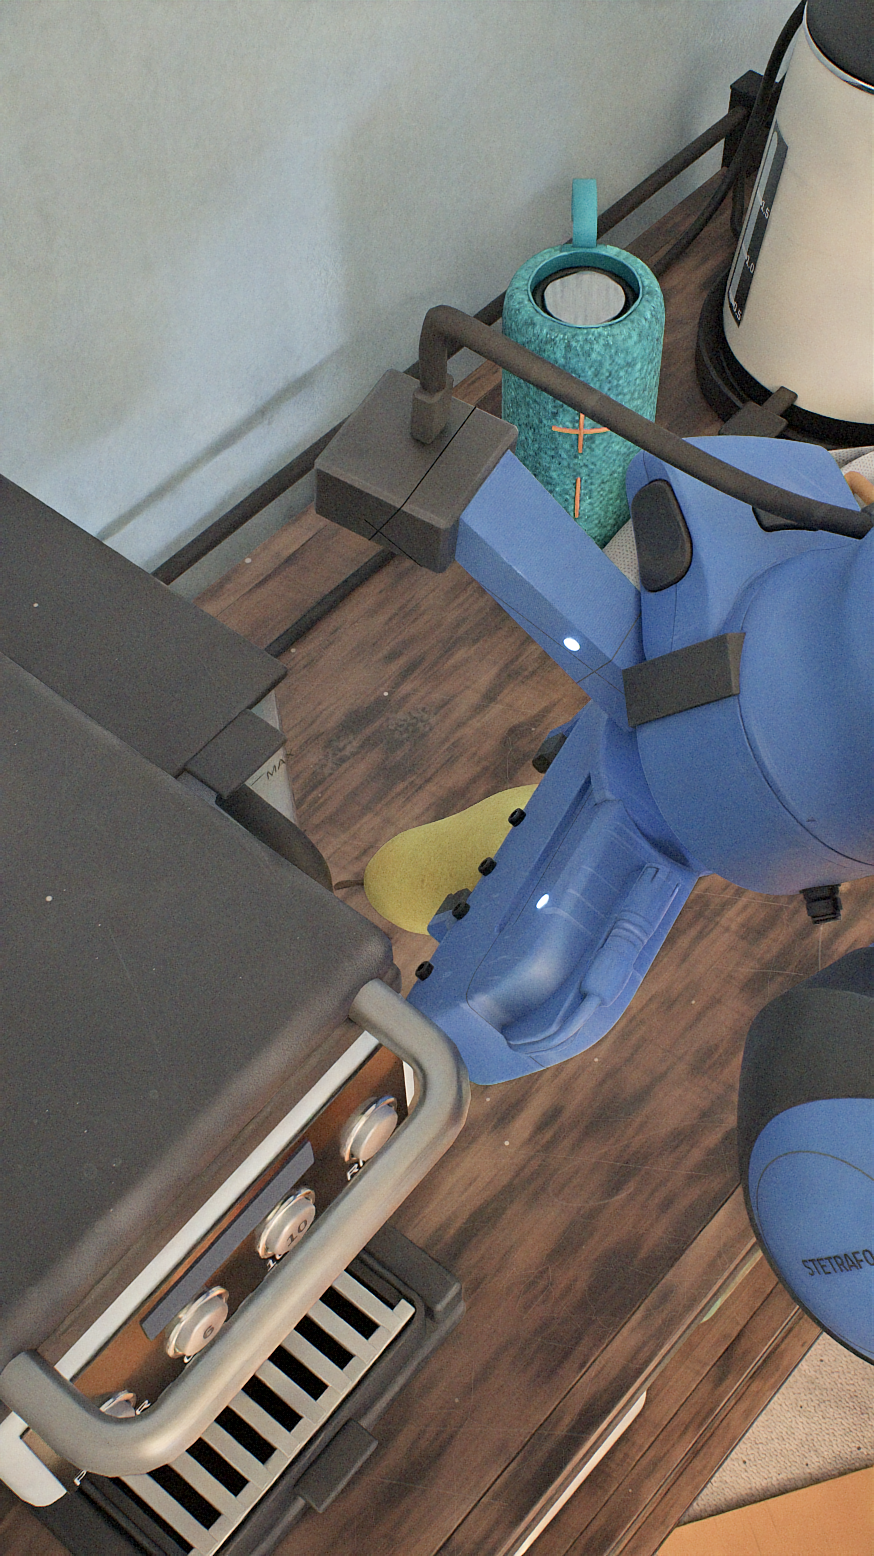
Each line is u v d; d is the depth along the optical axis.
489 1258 0.716
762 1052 0.382
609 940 0.489
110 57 0.720
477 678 0.880
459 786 0.844
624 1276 0.710
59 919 0.468
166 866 0.476
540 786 0.584
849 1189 0.354
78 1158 0.430
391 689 0.877
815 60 0.818
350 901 0.810
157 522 0.918
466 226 0.987
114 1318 0.446
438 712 0.869
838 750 0.431
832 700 0.427
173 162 0.781
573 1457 0.672
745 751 0.452
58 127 0.719
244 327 0.884
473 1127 0.747
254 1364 0.415
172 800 0.488
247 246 0.851
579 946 0.499
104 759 0.496
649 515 0.496
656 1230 0.721
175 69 0.751
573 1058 0.764
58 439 0.824
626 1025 0.772
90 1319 0.434
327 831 0.831
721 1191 0.729
